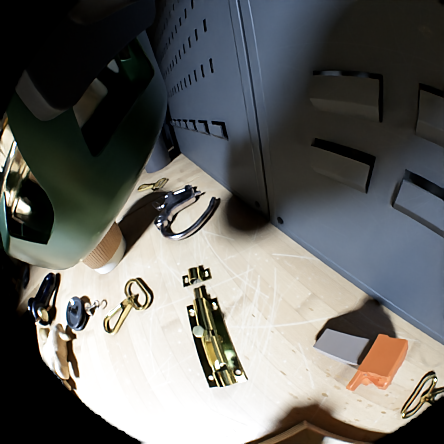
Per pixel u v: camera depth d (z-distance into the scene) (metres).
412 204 0.052
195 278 0.142
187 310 0.115
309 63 0.063
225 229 0.191
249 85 0.105
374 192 0.072
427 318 0.053
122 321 0.096
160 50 0.225
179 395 0.050
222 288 0.133
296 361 0.077
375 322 0.084
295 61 0.068
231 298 0.125
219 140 0.193
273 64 0.079
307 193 0.116
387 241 0.075
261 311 0.113
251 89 0.107
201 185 0.280
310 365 0.072
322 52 0.054
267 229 0.183
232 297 0.125
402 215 0.062
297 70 0.071
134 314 0.107
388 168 0.060
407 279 0.068
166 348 0.085
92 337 0.068
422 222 0.052
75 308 0.082
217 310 0.115
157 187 0.288
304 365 0.073
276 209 0.162
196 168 0.342
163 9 0.125
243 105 0.123
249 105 0.117
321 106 0.071
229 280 0.139
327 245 0.123
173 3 0.098
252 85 0.106
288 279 0.133
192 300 0.124
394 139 0.052
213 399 0.052
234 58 0.099
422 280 0.058
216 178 0.272
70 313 0.073
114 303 0.112
